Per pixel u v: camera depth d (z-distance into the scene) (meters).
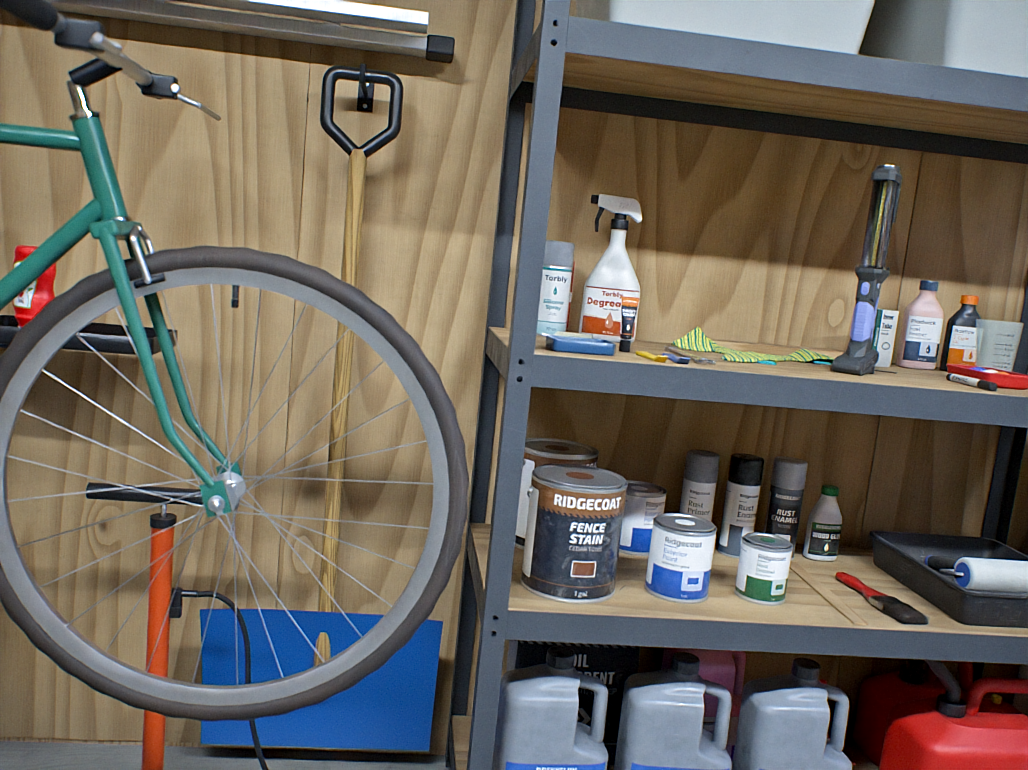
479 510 1.833
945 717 1.630
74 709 1.813
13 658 1.783
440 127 1.714
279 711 1.324
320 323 1.747
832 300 1.853
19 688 1.794
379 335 1.256
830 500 1.791
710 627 1.437
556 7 1.260
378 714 1.806
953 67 1.341
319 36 1.591
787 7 1.364
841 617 1.504
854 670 1.993
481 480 1.823
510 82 1.676
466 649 1.877
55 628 1.272
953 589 1.542
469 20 1.689
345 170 1.707
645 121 1.754
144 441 1.745
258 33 1.611
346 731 1.805
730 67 1.302
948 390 1.418
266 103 1.673
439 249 1.749
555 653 1.522
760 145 1.787
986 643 1.497
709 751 1.548
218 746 1.864
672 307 1.819
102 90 1.638
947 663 2.016
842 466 1.914
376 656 1.326
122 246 1.684
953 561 1.747
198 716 1.311
